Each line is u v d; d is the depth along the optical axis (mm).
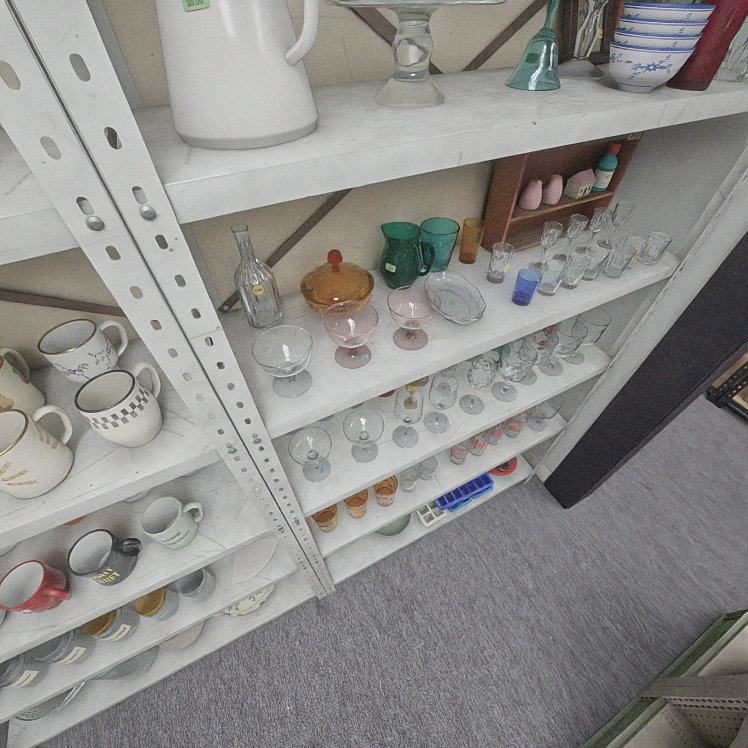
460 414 967
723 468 1763
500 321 690
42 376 610
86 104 222
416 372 617
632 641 1303
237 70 291
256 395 575
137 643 917
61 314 586
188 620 951
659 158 868
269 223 645
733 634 1195
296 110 331
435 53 579
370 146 328
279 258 694
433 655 1290
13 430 464
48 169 234
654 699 1124
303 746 1134
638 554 1505
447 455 1277
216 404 448
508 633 1330
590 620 1352
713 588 1411
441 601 1405
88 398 479
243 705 1203
